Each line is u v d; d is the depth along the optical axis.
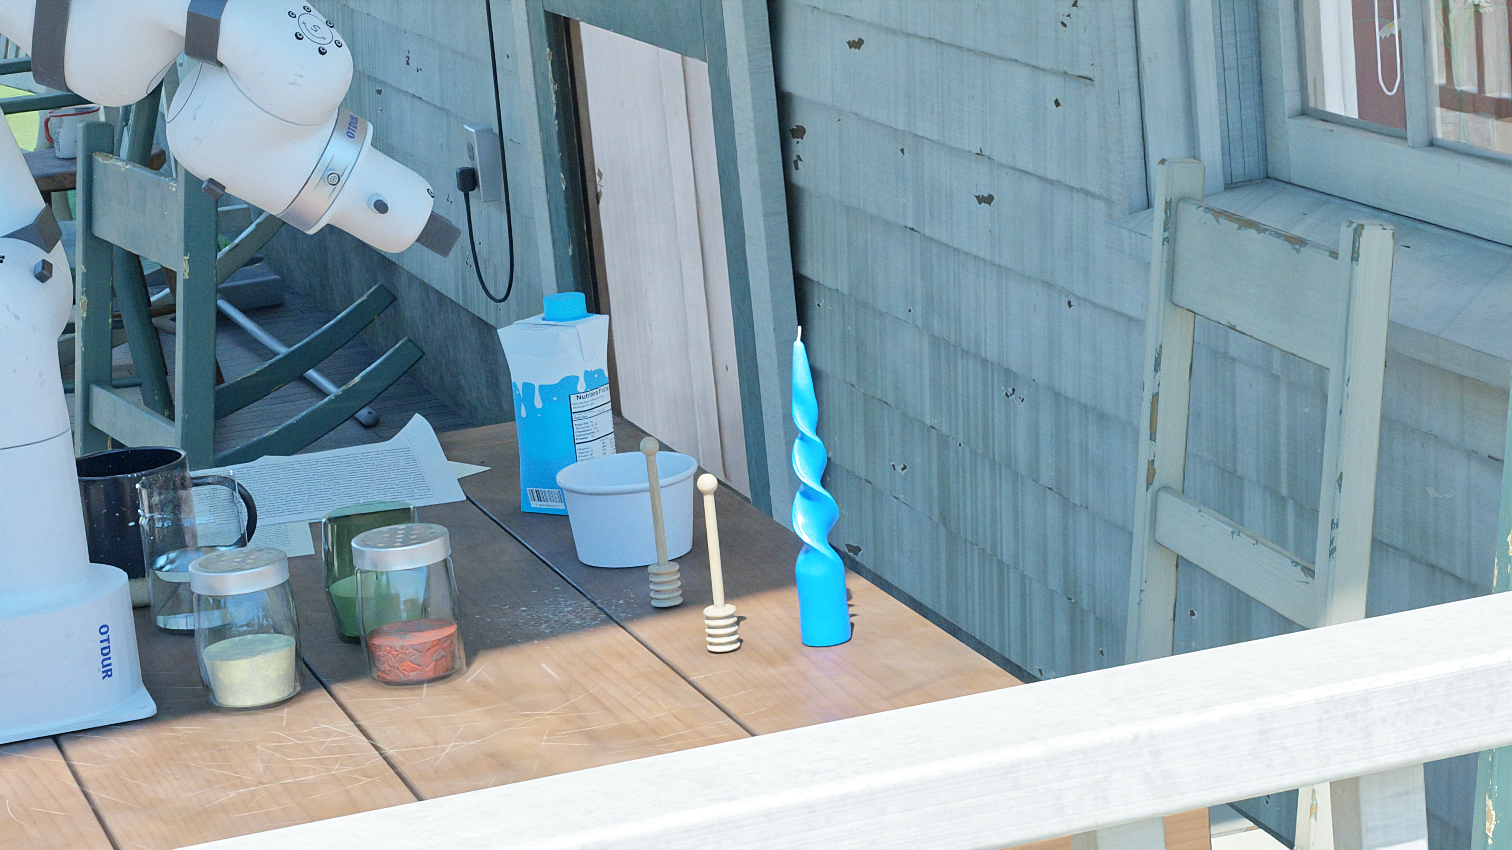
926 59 4.122
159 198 3.688
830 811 1.649
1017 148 3.892
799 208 4.620
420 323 6.794
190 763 2.276
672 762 1.699
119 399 3.840
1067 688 1.749
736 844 1.638
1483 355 2.936
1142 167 3.617
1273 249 2.884
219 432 6.656
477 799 1.675
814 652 2.375
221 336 7.493
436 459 2.972
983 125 3.977
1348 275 2.741
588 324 2.753
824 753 1.691
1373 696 1.721
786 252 4.619
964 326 4.125
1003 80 3.918
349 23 6.927
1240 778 1.708
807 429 2.360
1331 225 3.410
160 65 2.305
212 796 2.211
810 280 4.633
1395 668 1.731
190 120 2.303
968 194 4.060
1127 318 3.714
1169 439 3.098
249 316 7.666
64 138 6.841
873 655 2.357
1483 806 2.612
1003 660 4.212
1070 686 1.751
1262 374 3.438
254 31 2.266
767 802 1.641
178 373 3.625
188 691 2.424
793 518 2.378
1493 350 2.935
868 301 4.407
